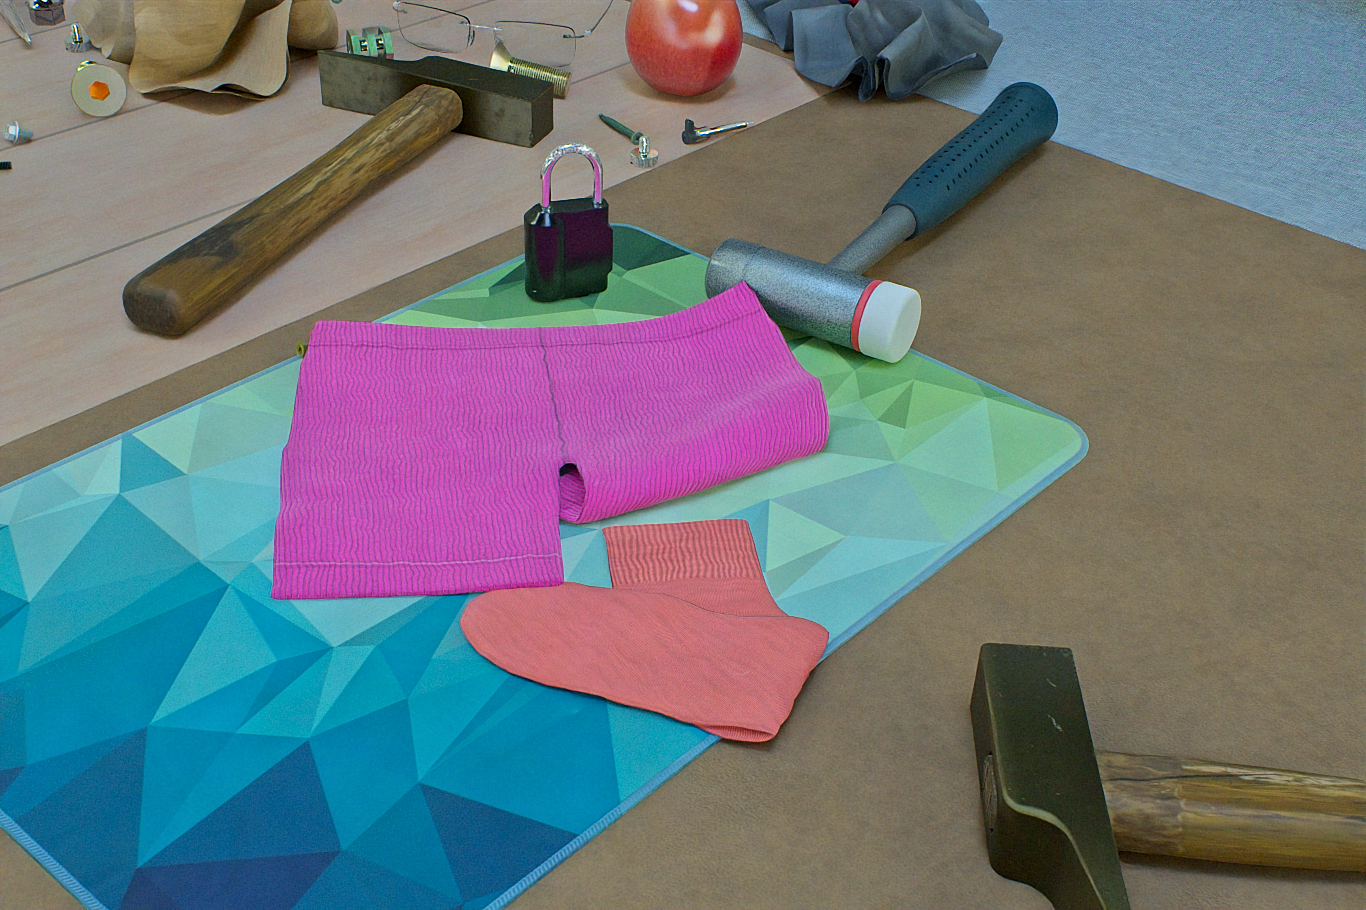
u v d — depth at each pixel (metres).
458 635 0.637
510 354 0.800
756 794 0.579
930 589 0.674
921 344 0.832
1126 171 1.007
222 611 0.643
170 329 0.800
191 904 0.529
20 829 0.551
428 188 0.950
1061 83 1.114
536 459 0.722
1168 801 0.546
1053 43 1.173
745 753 0.594
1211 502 0.731
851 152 1.014
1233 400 0.800
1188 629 0.660
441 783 0.575
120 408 0.757
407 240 0.898
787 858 0.556
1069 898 0.528
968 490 0.728
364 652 0.627
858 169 0.995
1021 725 0.567
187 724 0.593
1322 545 0.709
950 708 0.618
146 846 0.547
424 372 0.783
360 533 0.678
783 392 0.749
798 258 0.822
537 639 0.634
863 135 1.036
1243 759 0.602
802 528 0.701
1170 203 0.973
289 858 0.545
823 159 1.005
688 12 1.027
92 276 0.853
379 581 0.657
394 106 0.973
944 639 0.649
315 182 0.892
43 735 0.586
